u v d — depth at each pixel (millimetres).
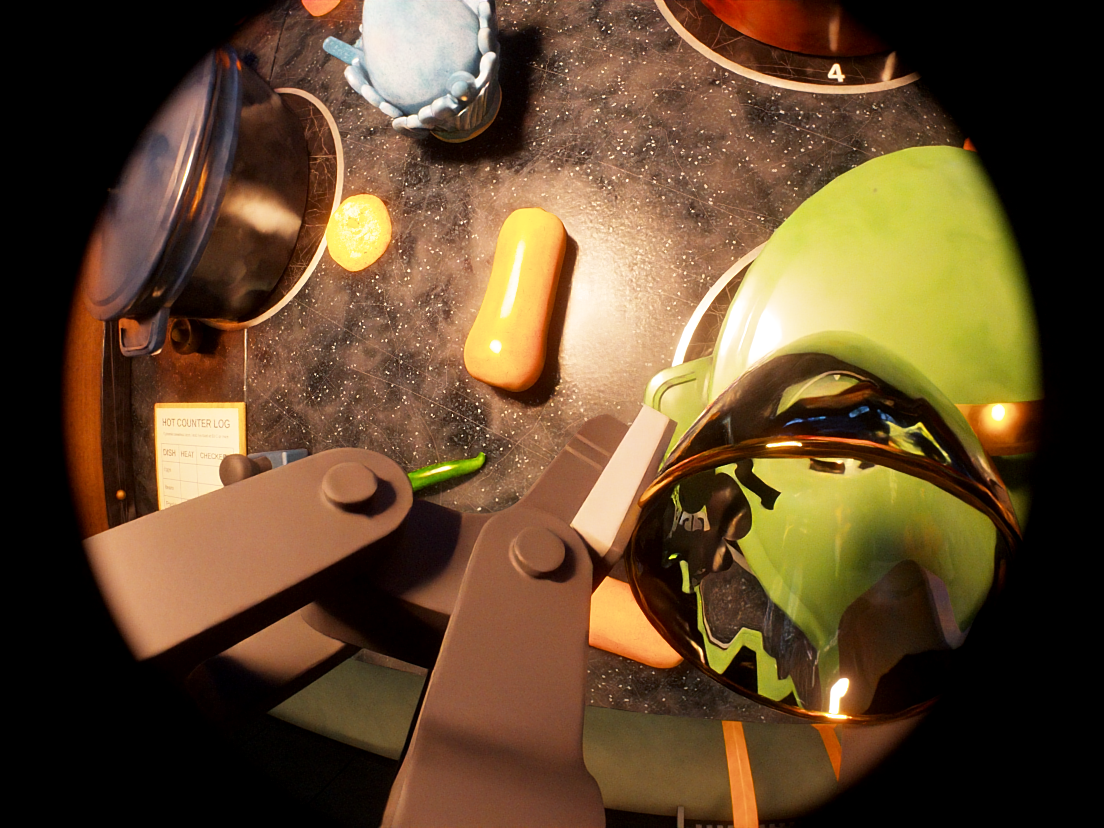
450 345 351
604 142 318
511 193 337
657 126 308
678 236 305
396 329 364
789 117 284
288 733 1399
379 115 370
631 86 313
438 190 354
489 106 298
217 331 421
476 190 345
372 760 1395
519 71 336
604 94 318
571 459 63
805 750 1069
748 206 293
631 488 56
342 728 1469
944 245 143
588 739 1231
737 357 176
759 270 175
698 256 302
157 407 443
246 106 303
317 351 385
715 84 297
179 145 257
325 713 1488
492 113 333
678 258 305
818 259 163
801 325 163
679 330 305
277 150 342
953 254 141
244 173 310
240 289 361
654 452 64
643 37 310
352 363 375
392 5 224
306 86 395
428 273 356
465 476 348
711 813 1131
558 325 328
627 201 314
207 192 283
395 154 365
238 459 326
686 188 303
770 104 287
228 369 416
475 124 298
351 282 376
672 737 1167
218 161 283
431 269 355
